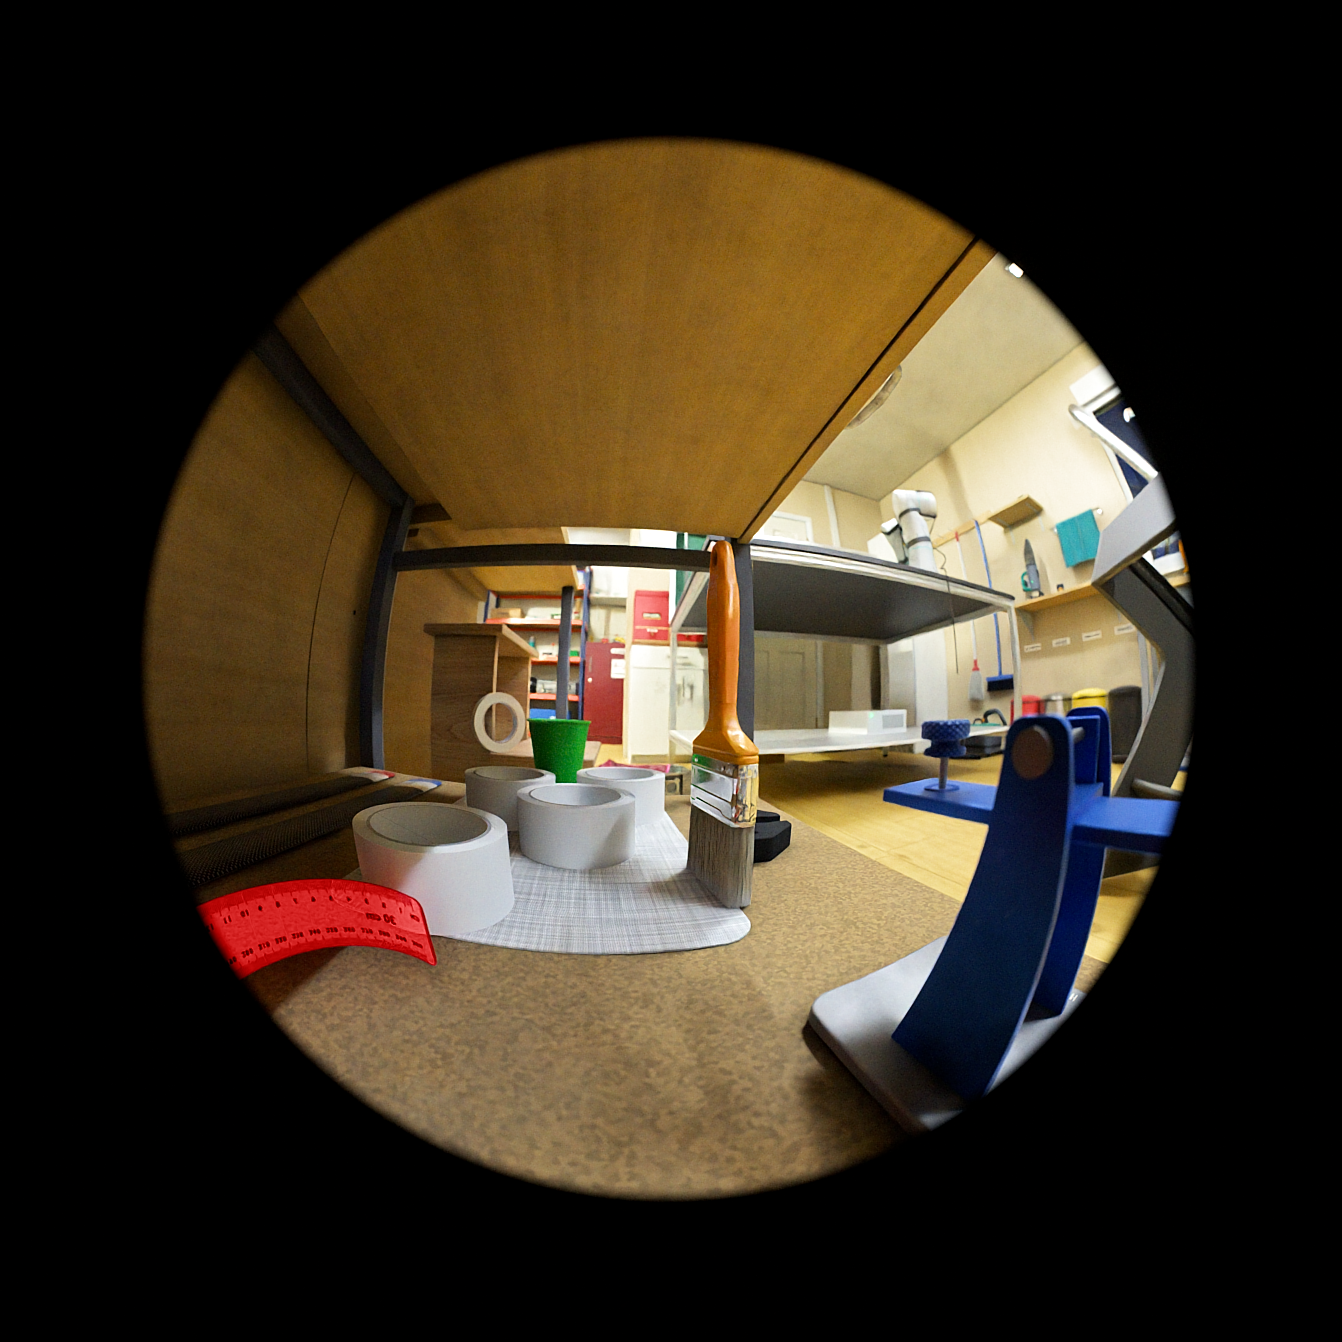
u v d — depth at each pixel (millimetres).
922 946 118
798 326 180
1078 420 788
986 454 1765
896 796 111
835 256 107
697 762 261
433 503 588
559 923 170
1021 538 1626
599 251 121
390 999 72
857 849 776
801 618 2050
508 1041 73
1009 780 56
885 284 117
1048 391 962
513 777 408
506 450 343
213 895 54
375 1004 65
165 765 92
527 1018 89
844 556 1168
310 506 315
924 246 73
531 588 1174
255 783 230
